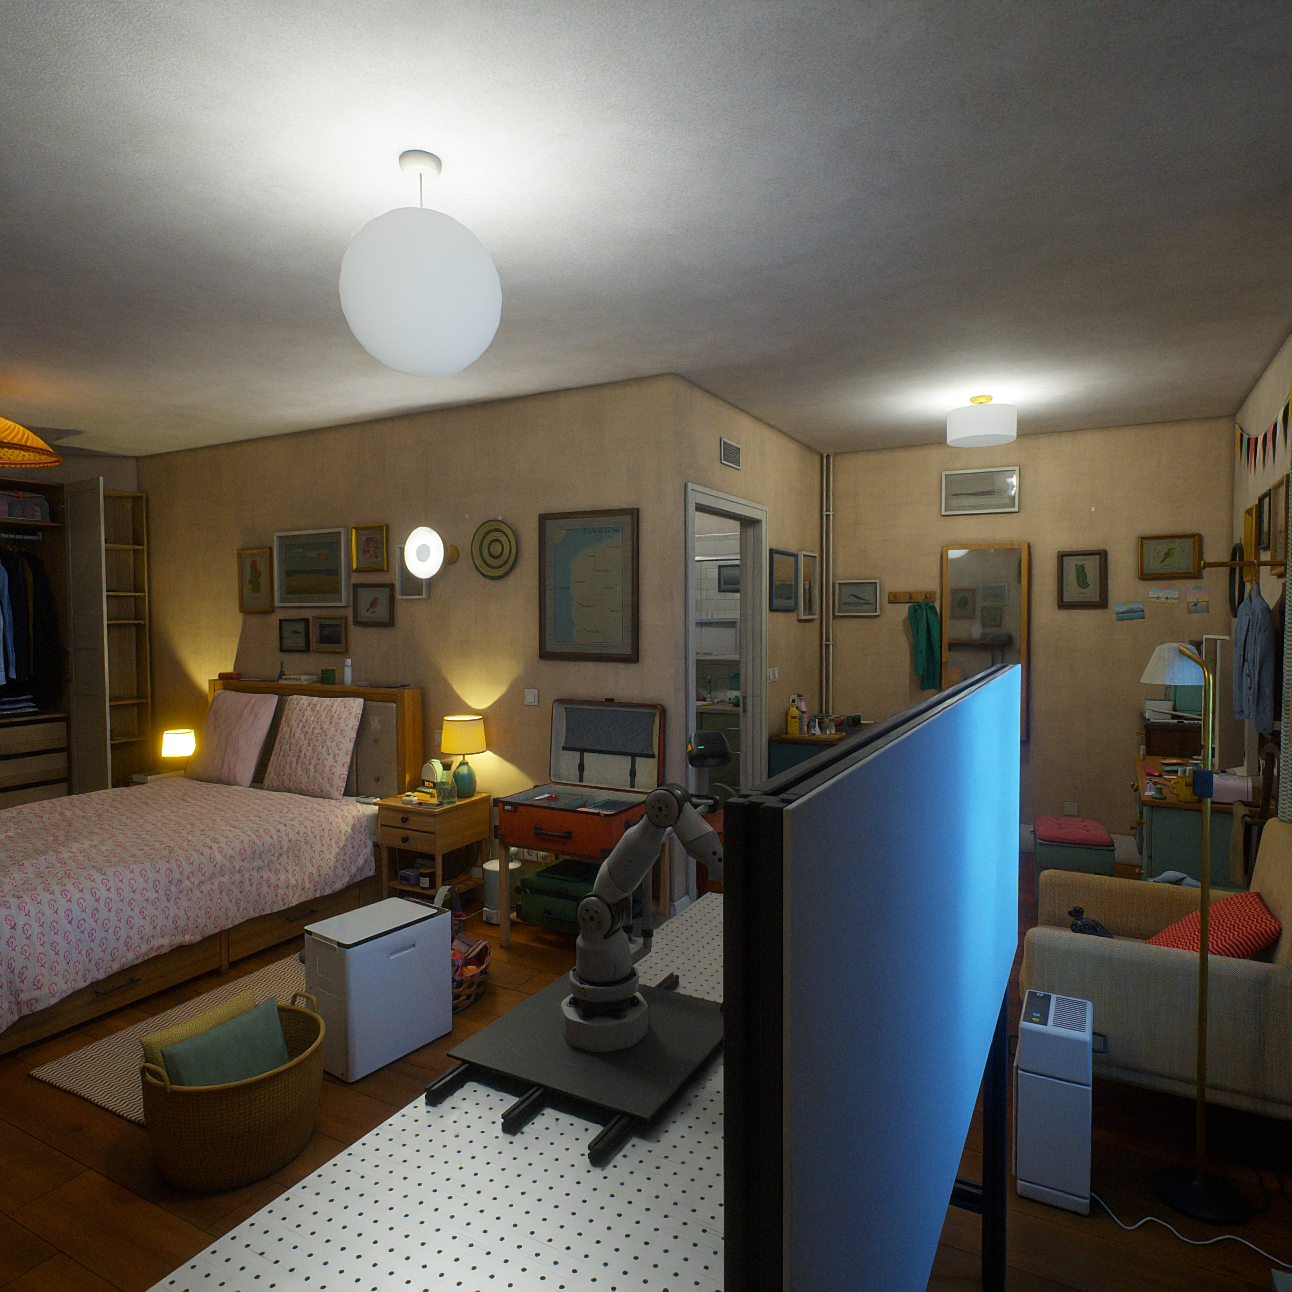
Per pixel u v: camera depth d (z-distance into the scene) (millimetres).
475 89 1757
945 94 1783
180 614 5667
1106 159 2043
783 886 512
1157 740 4455
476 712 4473
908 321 3180
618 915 1414
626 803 3863
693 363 3704
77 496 5226
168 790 4529
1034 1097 2167
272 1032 2508
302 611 5092
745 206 2271
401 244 1860
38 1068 2825
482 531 4381
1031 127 1906
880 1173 725
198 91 1759
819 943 560
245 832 3754
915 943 849
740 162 2048
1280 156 2034
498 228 2394
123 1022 3162
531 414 4238
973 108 1833
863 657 5797
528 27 1572
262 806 4215
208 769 4893
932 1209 956
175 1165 2217
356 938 2754
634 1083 1287
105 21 1550
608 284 2807
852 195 2214
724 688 6302
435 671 4601
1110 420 4862
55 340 3350
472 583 4456
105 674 5081
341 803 4287
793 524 5377
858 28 1579
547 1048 1392
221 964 3579
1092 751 5148
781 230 2415
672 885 3945
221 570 5445
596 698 4111
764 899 518
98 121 1865
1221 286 2851
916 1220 873
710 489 4199
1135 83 1749
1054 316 3134
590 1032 1380
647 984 1691
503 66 1684
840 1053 609
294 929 3901
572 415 4121
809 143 1967
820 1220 570
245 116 1849
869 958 681
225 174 2092
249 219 2331
